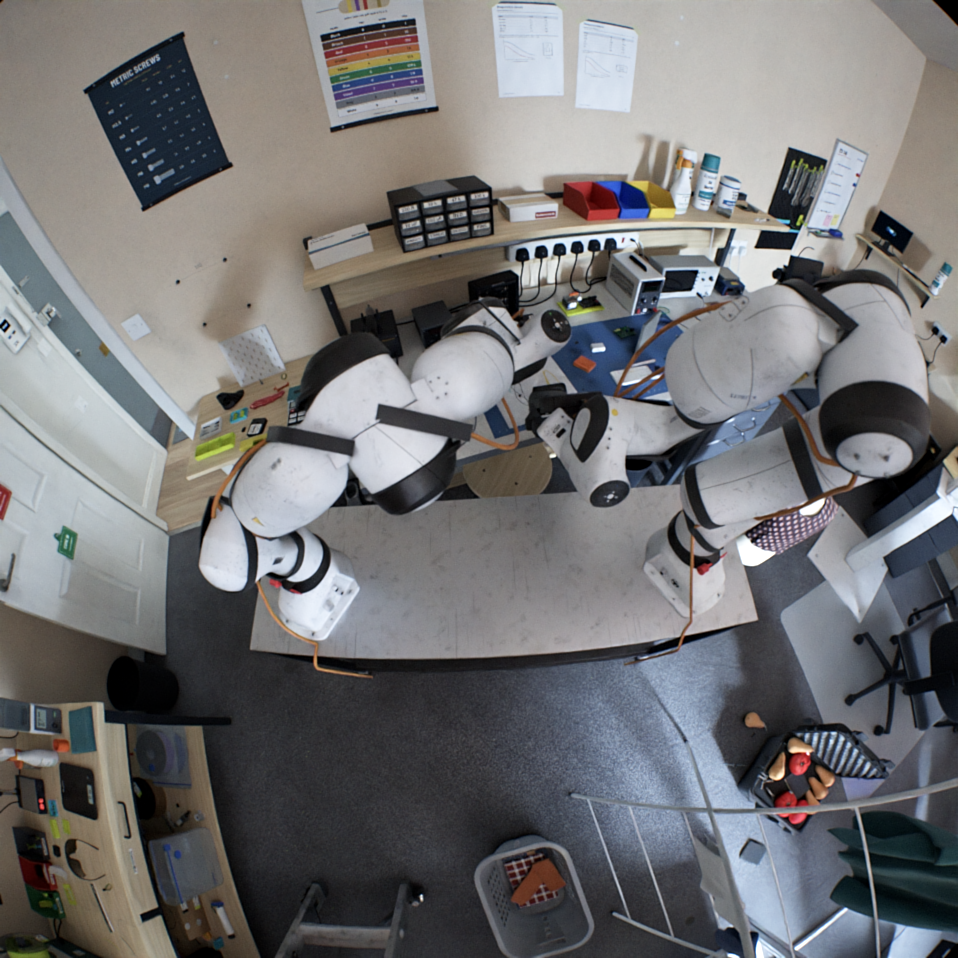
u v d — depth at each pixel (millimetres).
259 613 816
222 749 1336
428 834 1149
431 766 1303
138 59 345
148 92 435
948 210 688
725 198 948
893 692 1002
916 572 1363
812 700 1200
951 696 582
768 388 281
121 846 552
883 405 176
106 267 757
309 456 364
